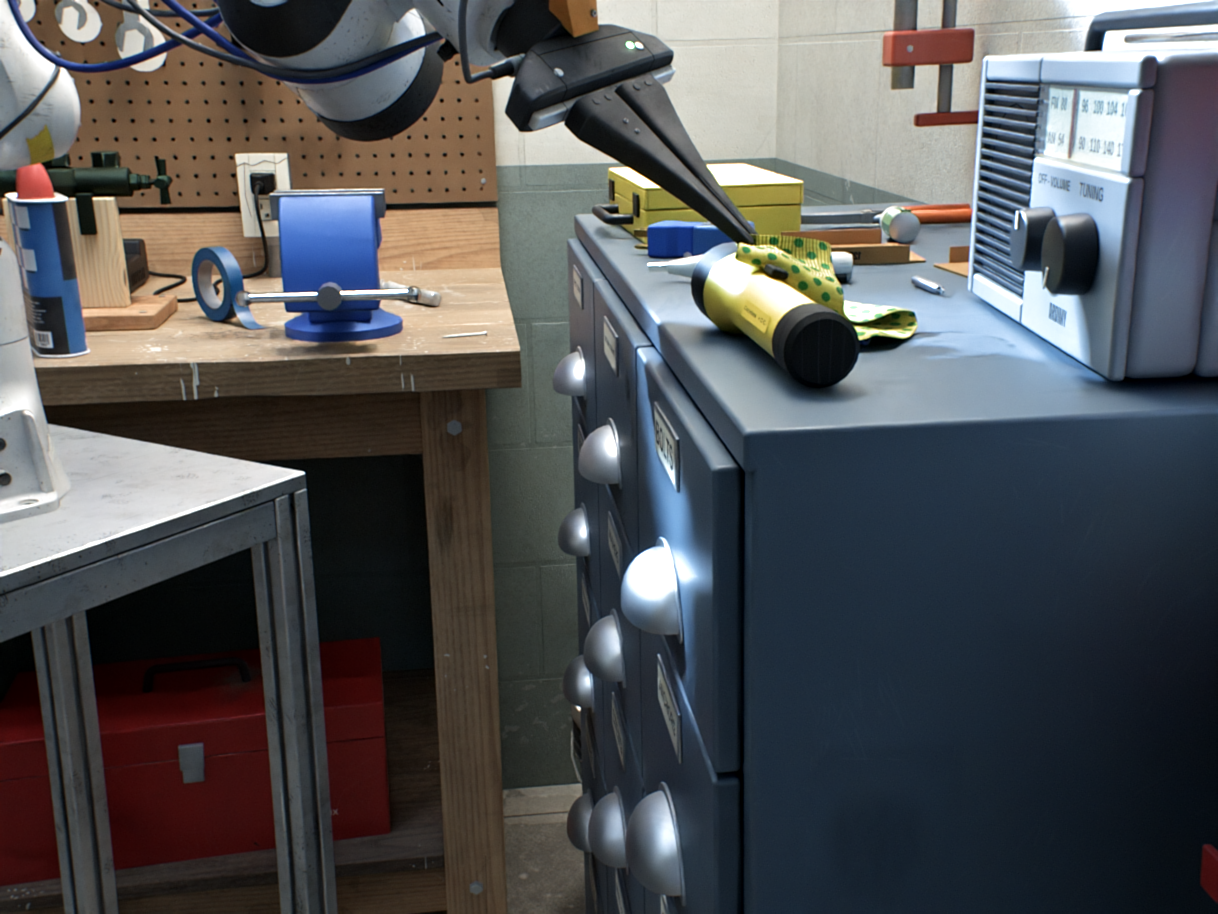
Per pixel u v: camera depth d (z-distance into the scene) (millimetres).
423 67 945
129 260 1959
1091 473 642
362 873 1775
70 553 1136
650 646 916
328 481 2247
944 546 644
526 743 2411
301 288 1524
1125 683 673
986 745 674
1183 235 656
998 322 848
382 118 949
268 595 1354
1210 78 637
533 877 2173
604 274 1227
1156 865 702
